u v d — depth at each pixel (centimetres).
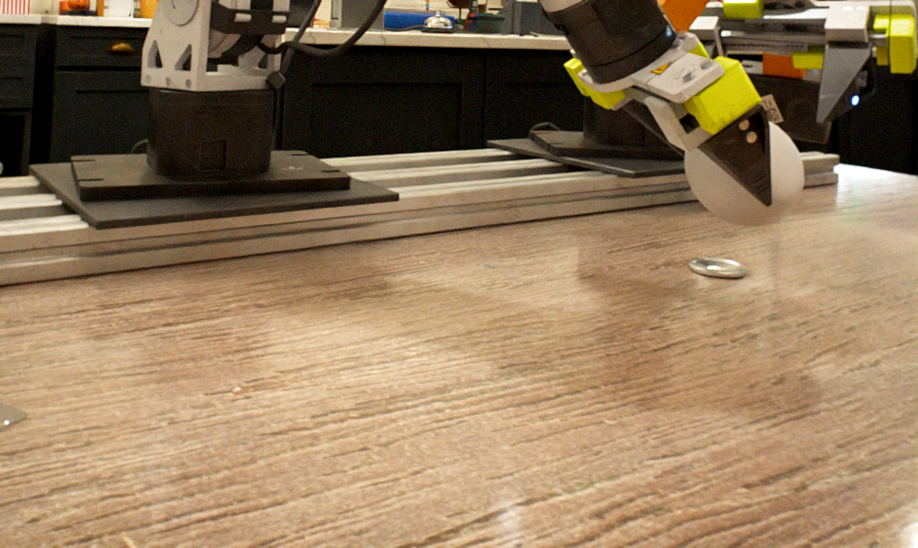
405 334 43.9
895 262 62.3
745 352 43.3
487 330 45.0
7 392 35.5
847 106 53.3
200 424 33.4
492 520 27.7
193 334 42.8
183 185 57.4
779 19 58.2
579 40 47.8
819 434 34.6
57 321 43.8
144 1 351.0
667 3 48.9
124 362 39.0
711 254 62.5
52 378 37.0
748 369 41.1
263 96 62.2
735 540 27.1
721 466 31.7
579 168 83.6
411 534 26.7
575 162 81.1
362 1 202.3
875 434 34.8
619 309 49.2
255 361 39.7
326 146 199.0
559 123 239.0
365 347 41.9
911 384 40.1
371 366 39.7
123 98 333.1
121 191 55.8
